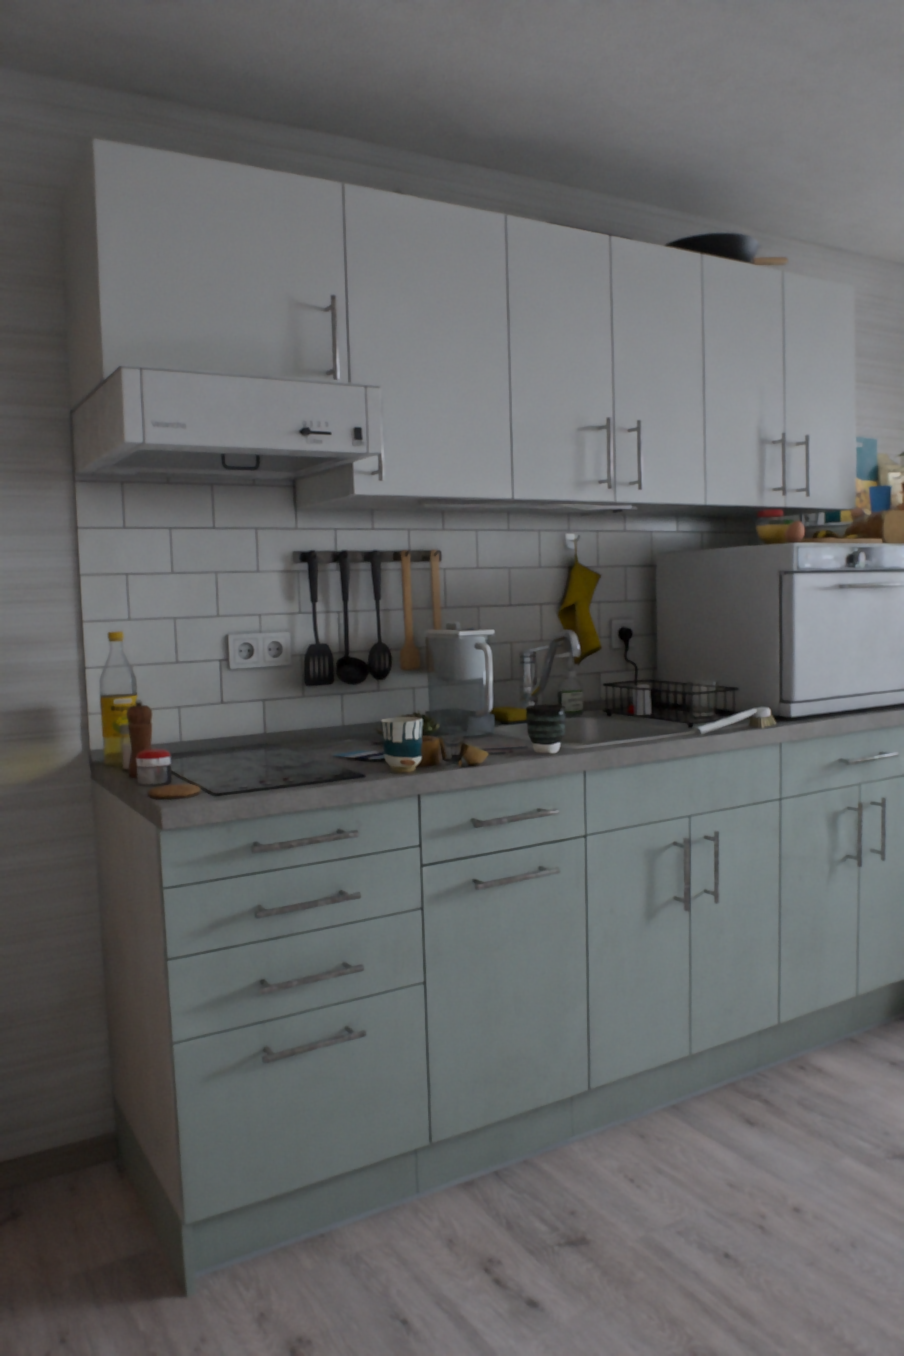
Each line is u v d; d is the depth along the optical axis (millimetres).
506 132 2405
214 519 2298
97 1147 2239
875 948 2701
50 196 2086
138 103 2163
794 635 2467
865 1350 1612
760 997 2481
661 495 2546
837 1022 2740
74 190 1971
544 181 2707
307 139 2363
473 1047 2055
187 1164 1762
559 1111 2263
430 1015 1999
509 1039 2100
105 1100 2256
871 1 1866
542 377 2342
